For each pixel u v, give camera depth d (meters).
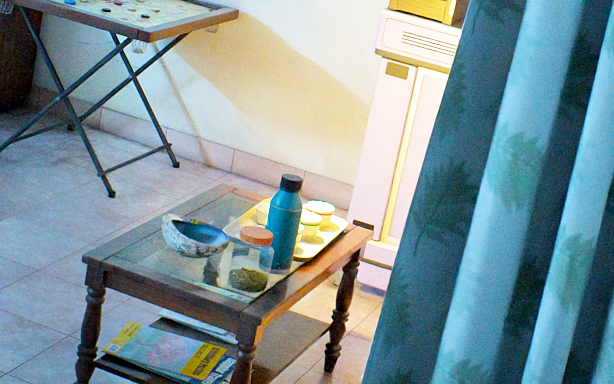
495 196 1.795
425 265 1.940
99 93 5.489
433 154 1.862
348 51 5.120
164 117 5.411
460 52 1.825
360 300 4.388
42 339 3.646
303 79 5.195
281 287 3.255
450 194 1.921
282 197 3.287
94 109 5.364
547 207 1.893
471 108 1.890
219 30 5.274
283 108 5.240
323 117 5.194
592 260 1.872
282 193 3.291
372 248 4.378
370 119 4.309
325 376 3.808
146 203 4.820
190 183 5.123
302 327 3.741
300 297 3.381
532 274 1.916
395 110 4.280
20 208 4.515
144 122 5.432
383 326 1.910
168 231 3.282
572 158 1.868
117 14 4.770
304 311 4.211
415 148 4.306
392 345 1.948
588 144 1.739
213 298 3.108
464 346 1.843
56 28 5.506
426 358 1.977
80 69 5.500
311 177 5.238
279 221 3.287
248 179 5.311
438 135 1.856
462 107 1.880
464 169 1.914
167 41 5.353
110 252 3.234
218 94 5.319
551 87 1.760
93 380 3.491
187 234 3.397
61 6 4.634
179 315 3.608
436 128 1.842
